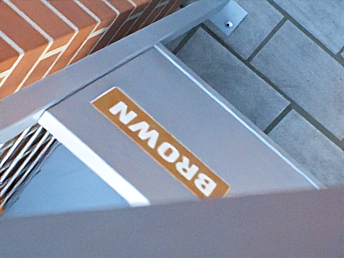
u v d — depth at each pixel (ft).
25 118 2.091
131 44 2.944
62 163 3.365
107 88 2.566
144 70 2.873
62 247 0.239
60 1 2.933
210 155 2.683
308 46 4.342
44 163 3.389
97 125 2.336
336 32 4.276
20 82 2.682
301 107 4.443
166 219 0.250
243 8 4.381
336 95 4.368
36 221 0.259
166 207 0.259
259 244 0.227
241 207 0.253
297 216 0.242
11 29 2.512
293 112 4.458
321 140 4.455
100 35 3.230
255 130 3.111
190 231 0.240
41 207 3.449
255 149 2.981
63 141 2.221
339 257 0.215
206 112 2.948
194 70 4.551
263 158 2.965
